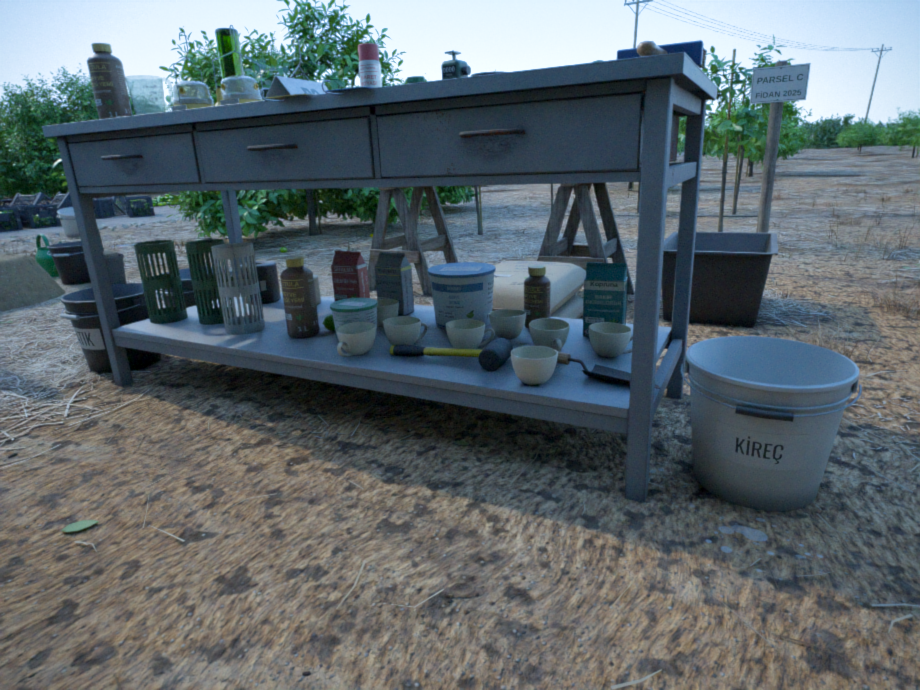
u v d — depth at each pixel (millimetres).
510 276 2145
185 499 1236
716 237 2650
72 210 6538
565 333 1420
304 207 6062
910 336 2051
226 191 2202
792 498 1094
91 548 1089
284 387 1833
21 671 823
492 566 993
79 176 1696
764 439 1053
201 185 1479
